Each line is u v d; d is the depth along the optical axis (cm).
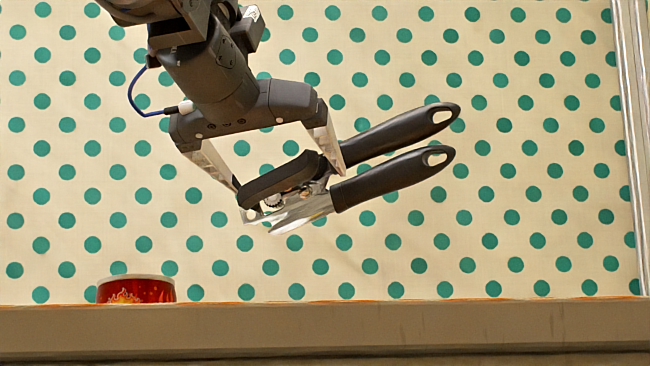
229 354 61.2
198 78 124.4
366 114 166.5
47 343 59.9
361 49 168.6
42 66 163.4
